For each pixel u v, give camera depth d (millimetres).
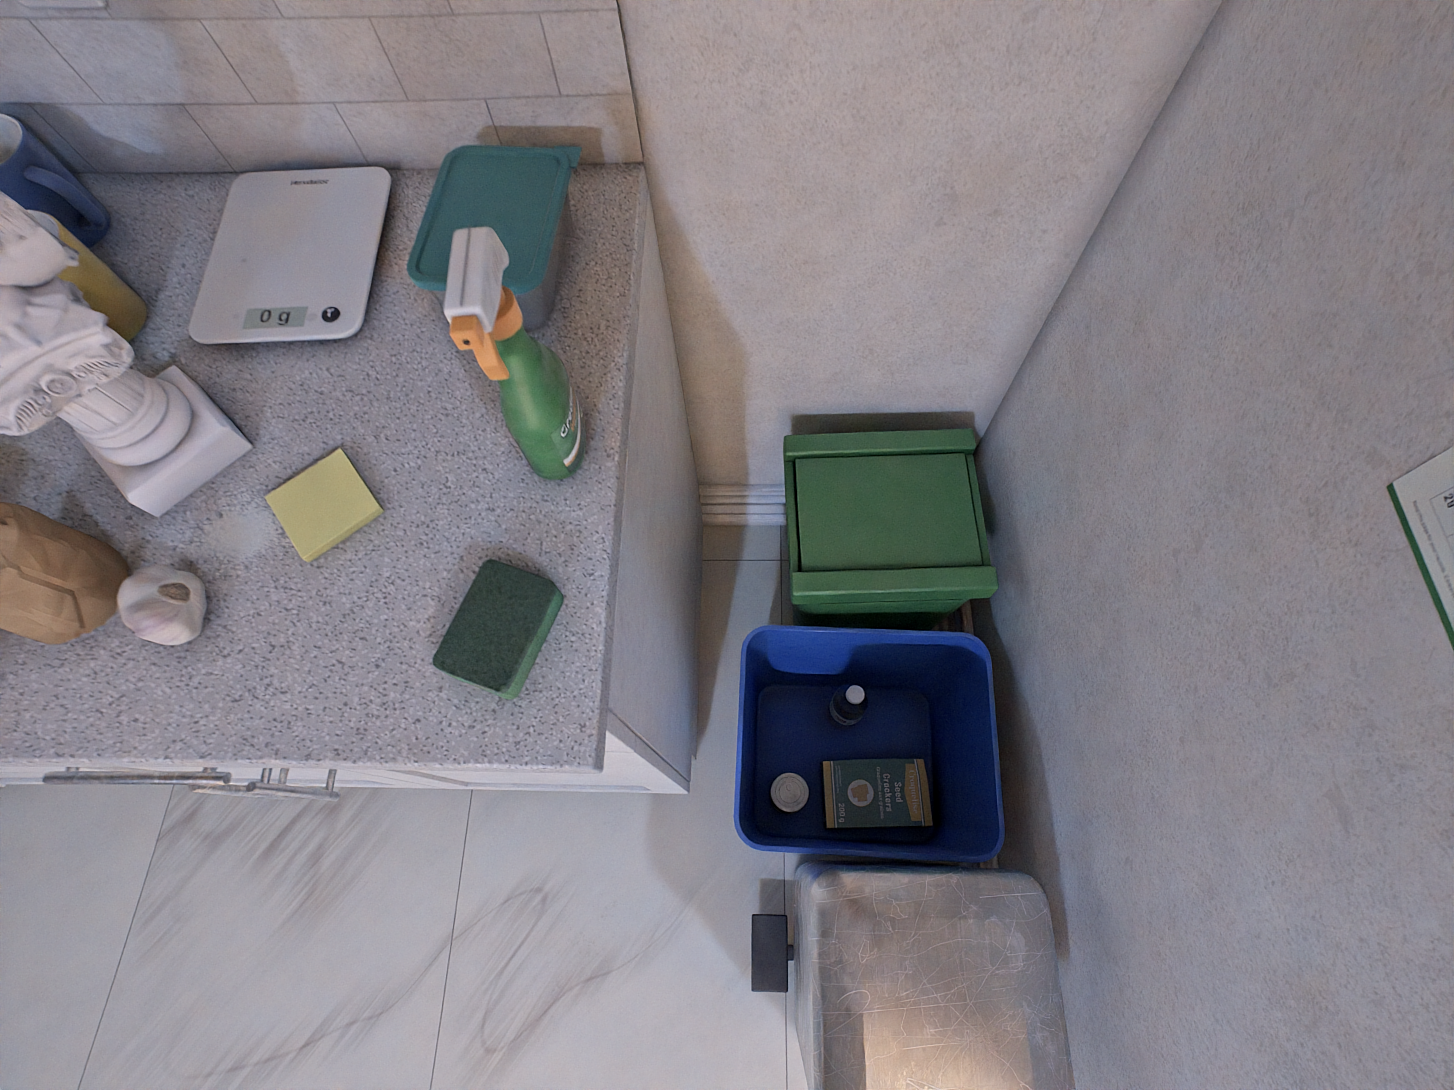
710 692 1480
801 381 1157
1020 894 824
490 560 580
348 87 707
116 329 704
